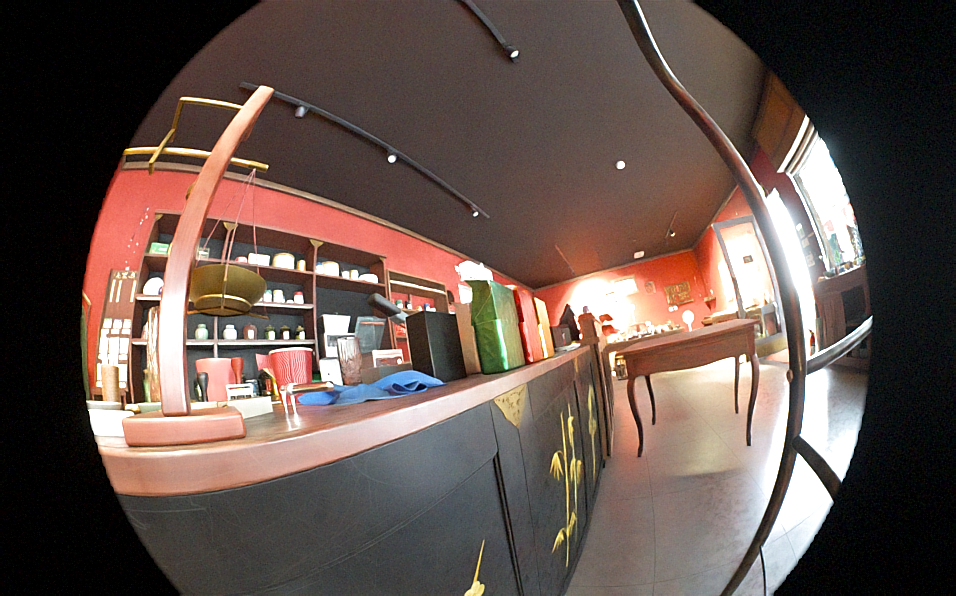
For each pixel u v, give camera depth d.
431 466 0.197
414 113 1.332
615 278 6.193
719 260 3.517
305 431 0.117
